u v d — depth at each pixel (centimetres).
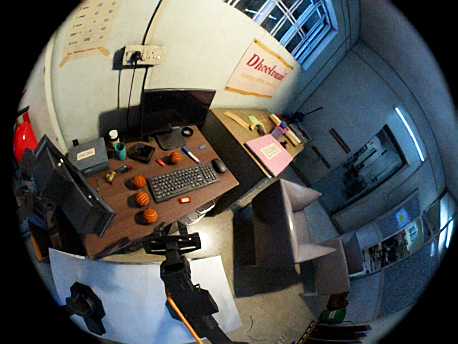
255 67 86.8
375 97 135.9
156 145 69.6
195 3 27.8
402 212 124.1
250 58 76.9
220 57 65.1
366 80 135.7
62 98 18.9
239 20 46.2
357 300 93.6
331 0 33.9
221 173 81.8
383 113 134.6
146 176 57.1
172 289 16.5
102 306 15.4
